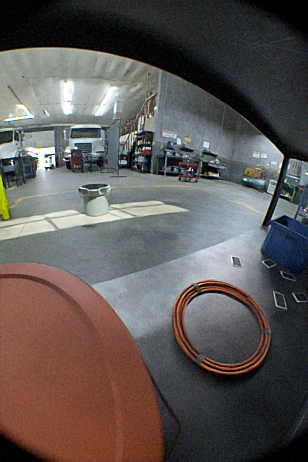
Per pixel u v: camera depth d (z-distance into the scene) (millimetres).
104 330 95
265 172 6176
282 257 592
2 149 4196
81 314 107
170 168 5595
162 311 382
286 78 158
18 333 75
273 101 286
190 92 4595
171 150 5175
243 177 6854
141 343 294
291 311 352
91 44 137
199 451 80
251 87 263
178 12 79
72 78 4188
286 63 114
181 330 317
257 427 96
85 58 3033
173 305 402
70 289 125
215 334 317
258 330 313
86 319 103
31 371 55
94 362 74
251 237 861
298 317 324
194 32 123
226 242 771
